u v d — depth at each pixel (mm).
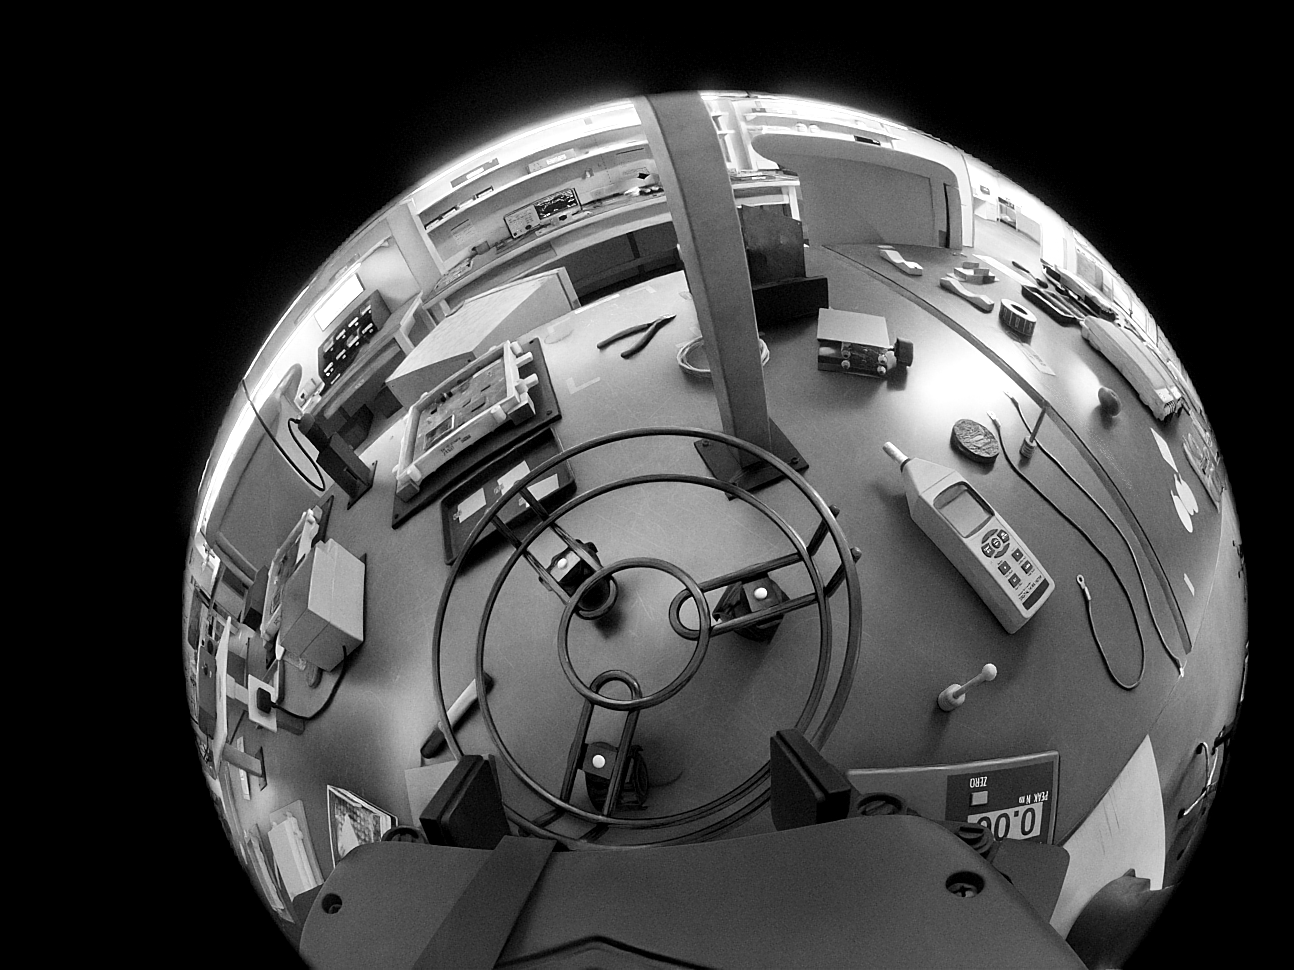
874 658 407
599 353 651
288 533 1035
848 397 528
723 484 392
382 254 1002
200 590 2312
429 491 584
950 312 602
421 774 418
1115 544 395
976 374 527
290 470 887
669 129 105
